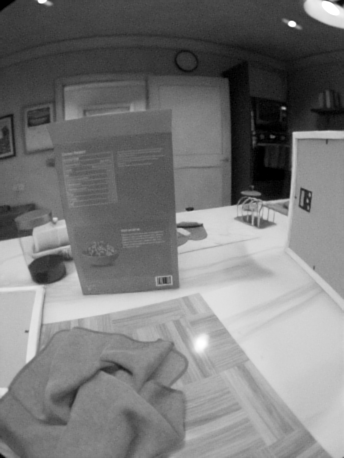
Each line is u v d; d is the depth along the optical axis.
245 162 2.530
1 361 0.212
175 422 0.173
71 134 0.292
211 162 2.674
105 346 0.279
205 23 1.737
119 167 0.327
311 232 0.410
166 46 2.186
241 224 0.720
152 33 1.961
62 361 0.225
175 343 0.286
